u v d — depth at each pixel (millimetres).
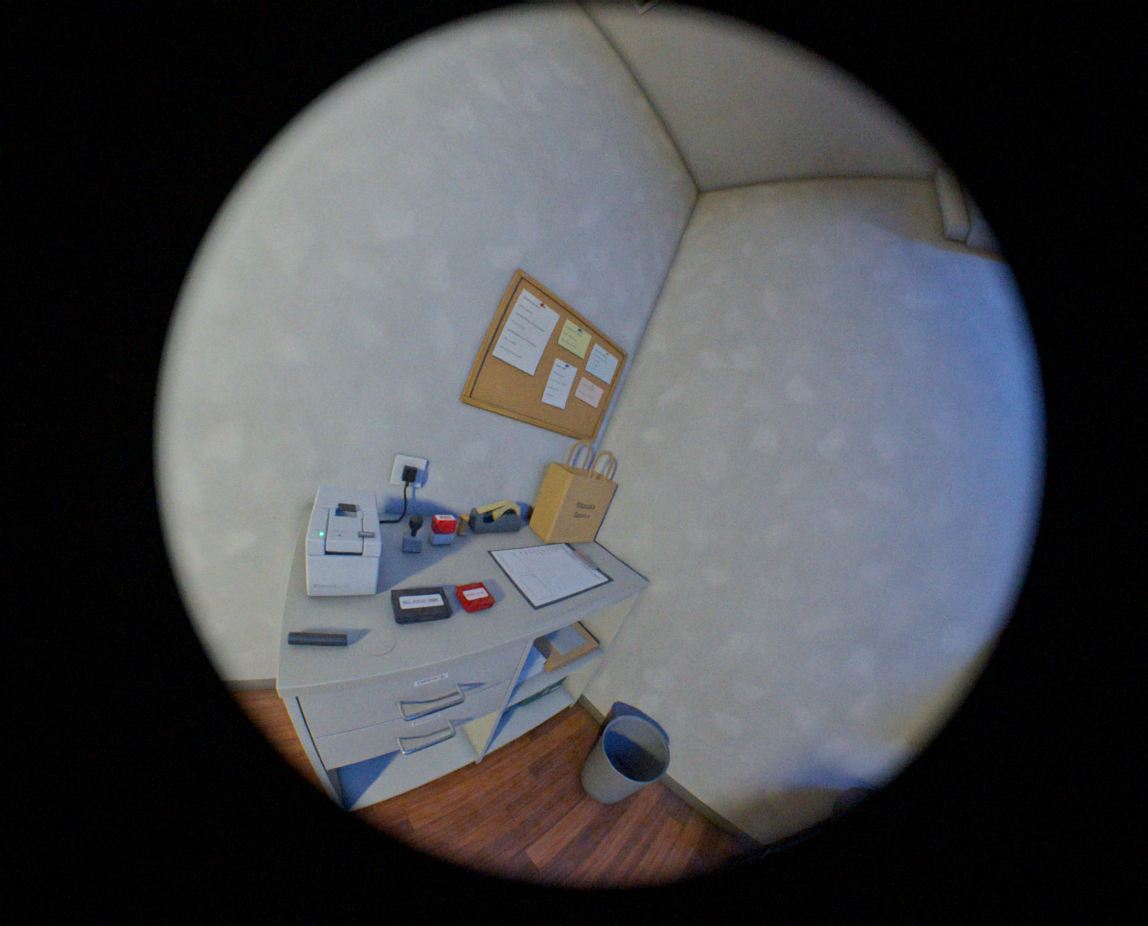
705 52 374
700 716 602
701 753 549
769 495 677
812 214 675
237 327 237
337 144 226
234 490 287
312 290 324
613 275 864
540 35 305
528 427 833
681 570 789
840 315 608
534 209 583
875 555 460
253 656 304
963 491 338
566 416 922
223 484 268
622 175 717
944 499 370
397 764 354
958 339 368
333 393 419
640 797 503
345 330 400
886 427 498
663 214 924
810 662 481
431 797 333
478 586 473
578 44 372
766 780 402
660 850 319
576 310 811
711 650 658
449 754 454
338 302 370
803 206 699
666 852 313
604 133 597
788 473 655
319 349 372
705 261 959
